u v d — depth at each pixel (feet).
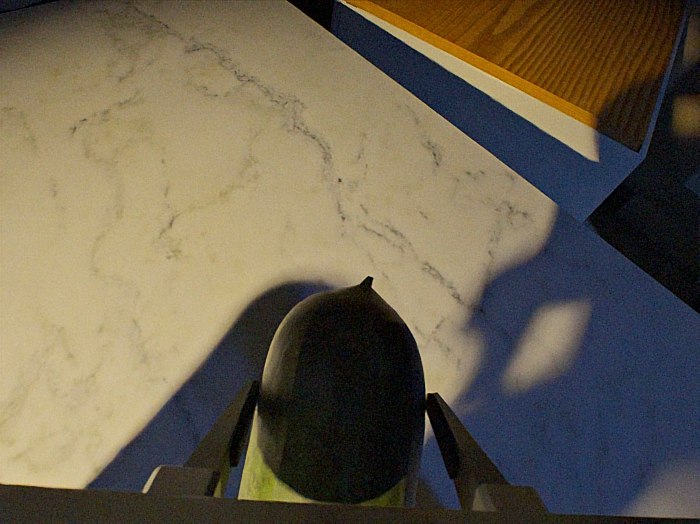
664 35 3.096
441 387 1.166
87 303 1.126
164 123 1.532
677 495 1.110
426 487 1.022
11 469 0.900
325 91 1.788
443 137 1.754
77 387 1.011
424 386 0.427
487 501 0.292
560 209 1.637
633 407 1.230
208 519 0.219
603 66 2.657
